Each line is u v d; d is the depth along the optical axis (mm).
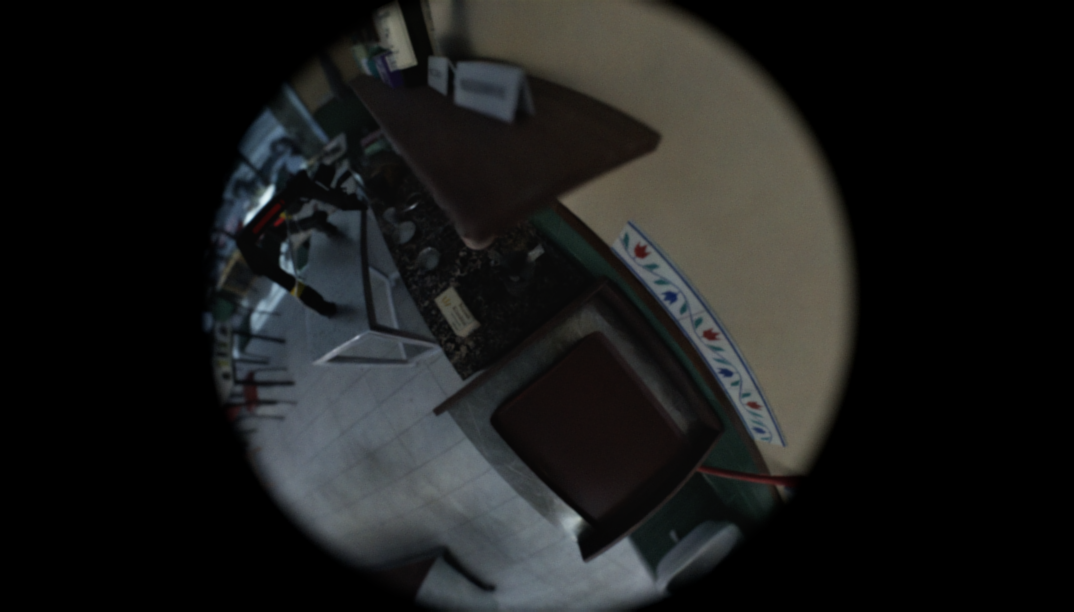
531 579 782
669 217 235
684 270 266
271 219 268
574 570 814
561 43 146
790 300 128
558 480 328
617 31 97
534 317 590
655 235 277
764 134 77
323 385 1279
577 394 386
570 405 379
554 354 462
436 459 1166
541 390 389
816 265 87
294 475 899
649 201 247
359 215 730
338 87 1087
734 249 174
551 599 668
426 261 637
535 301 604
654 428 357
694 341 320
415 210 719
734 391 269
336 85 1051
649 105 148
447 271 634
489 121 154
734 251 175
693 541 379
